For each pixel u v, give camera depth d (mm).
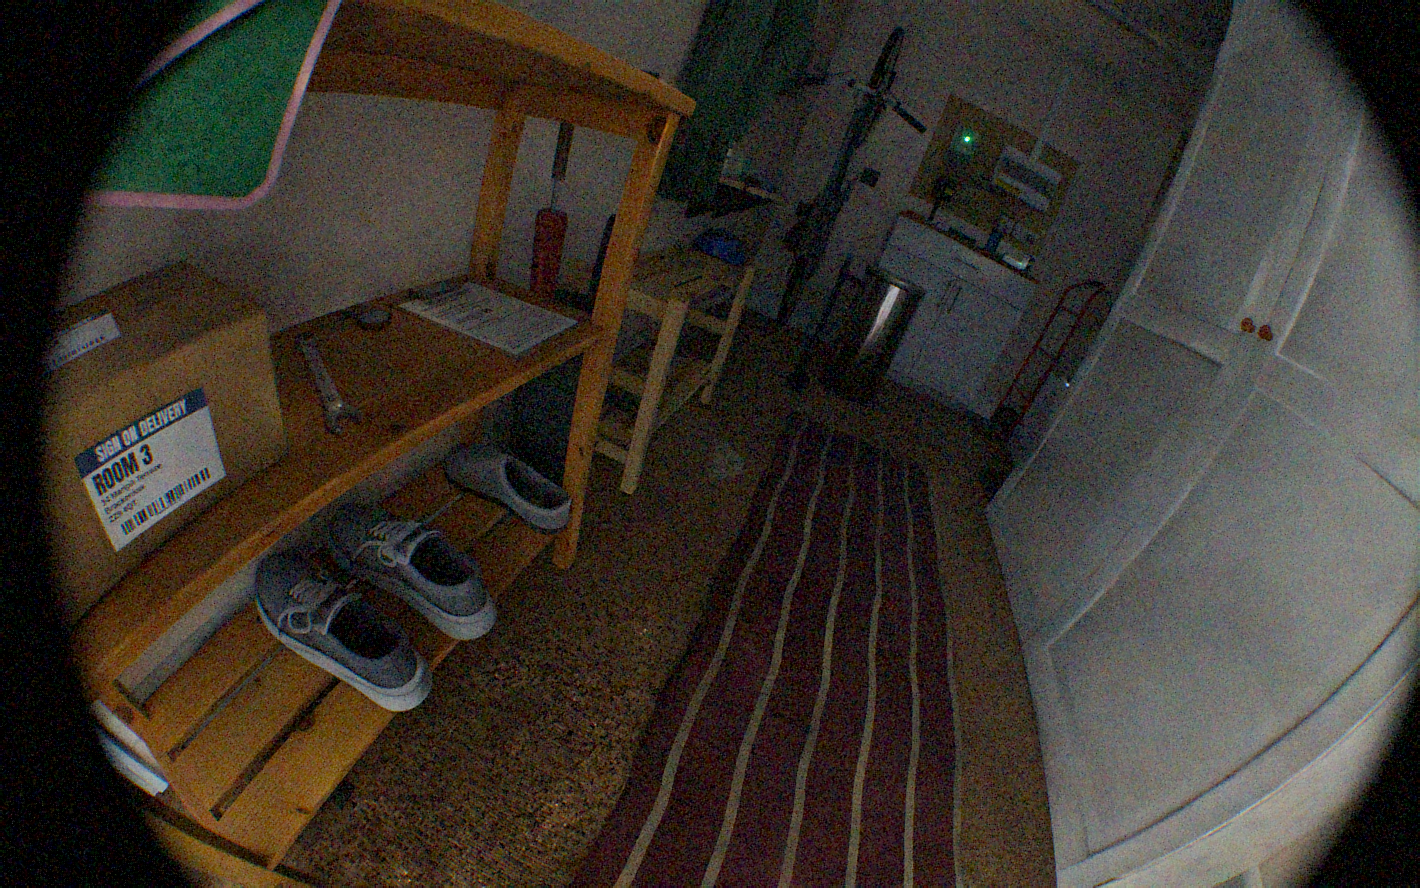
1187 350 892
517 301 615
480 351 481
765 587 1053
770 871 541
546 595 836
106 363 105
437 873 383
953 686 963
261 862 196
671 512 1161
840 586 1136
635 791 593
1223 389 730
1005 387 2774
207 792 209
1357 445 360
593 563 944
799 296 2770
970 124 2143
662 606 918
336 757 340
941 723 866
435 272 615
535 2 476
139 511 133
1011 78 1954
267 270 339
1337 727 244
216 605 367
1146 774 548
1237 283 728
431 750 520
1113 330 1273
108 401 102
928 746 809
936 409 2613
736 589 1019
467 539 673
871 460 1766
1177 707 566
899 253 2380
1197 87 1550
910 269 2402
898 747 791
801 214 2453
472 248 634
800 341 2739
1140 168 1938
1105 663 807
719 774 660
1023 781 777
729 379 1938
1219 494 671
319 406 315
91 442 93
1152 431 951
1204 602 616
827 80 1484
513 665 694
